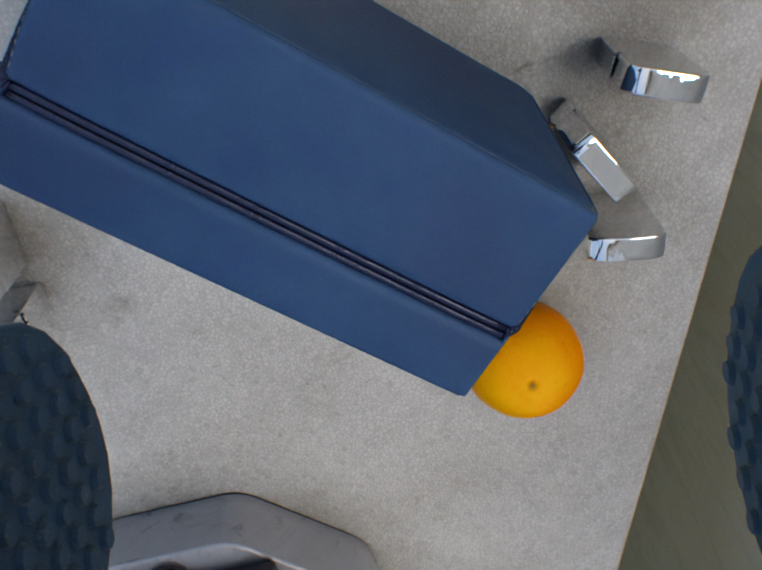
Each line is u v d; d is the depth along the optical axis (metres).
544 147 0.339
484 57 0.431
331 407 0.536
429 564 0.605
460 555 0.601
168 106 0.286
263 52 0.279
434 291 0.325
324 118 0.290
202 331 0.508
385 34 0.340
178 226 0.308
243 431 0.544
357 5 0.357
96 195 0.302
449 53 0.382
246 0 0.285
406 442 0.551
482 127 0.312
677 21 0.424
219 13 0.273
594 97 0.442
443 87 0.323
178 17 0.273
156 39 0.276
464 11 0.420
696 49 0.431
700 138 0.454
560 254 0.317
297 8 0.305
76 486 0.098
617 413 0.542
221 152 0.294
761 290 0.084
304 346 0.514
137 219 0.307
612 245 0.420
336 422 0.542
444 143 0.295
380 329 0.331
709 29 0.426
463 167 0.299
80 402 0.102
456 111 0.311
